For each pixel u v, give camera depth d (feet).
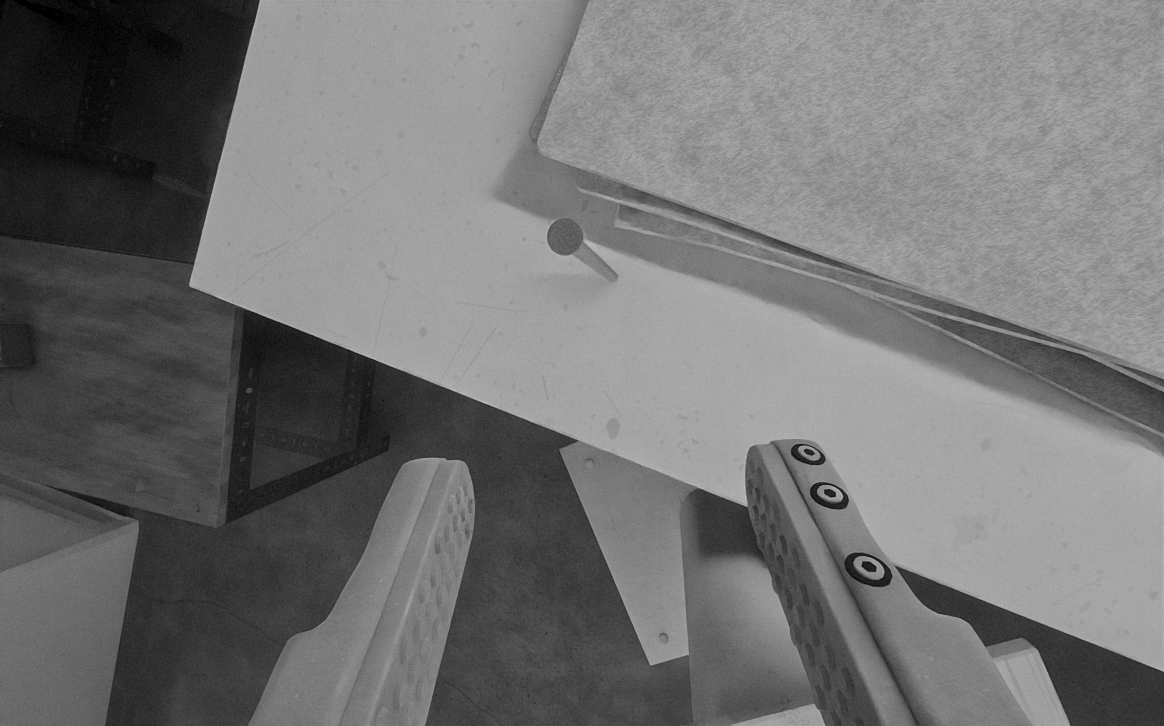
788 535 0.246
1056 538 0.891
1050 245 0.713
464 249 1.060
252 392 2.488
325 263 1.122
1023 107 0.710
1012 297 0.723
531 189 1.027
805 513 0.245
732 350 0.973
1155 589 0.868
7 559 3.574
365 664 0.201
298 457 4.026
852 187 0.756
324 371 3.937
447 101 1.048
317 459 3.995
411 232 1.080
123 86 4.122
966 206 0.730
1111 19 0.685
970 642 0.184
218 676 4.297
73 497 4.448
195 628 4.312
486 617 3.808
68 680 4.110
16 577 3.537
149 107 4.088
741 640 1.729
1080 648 3.093
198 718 4.363
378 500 3.918
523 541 3.718
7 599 3.520
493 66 1.026
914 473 0.927
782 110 0.768
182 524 4.272
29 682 3.816
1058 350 0.861
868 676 0.179
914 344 0.914
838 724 0.199
